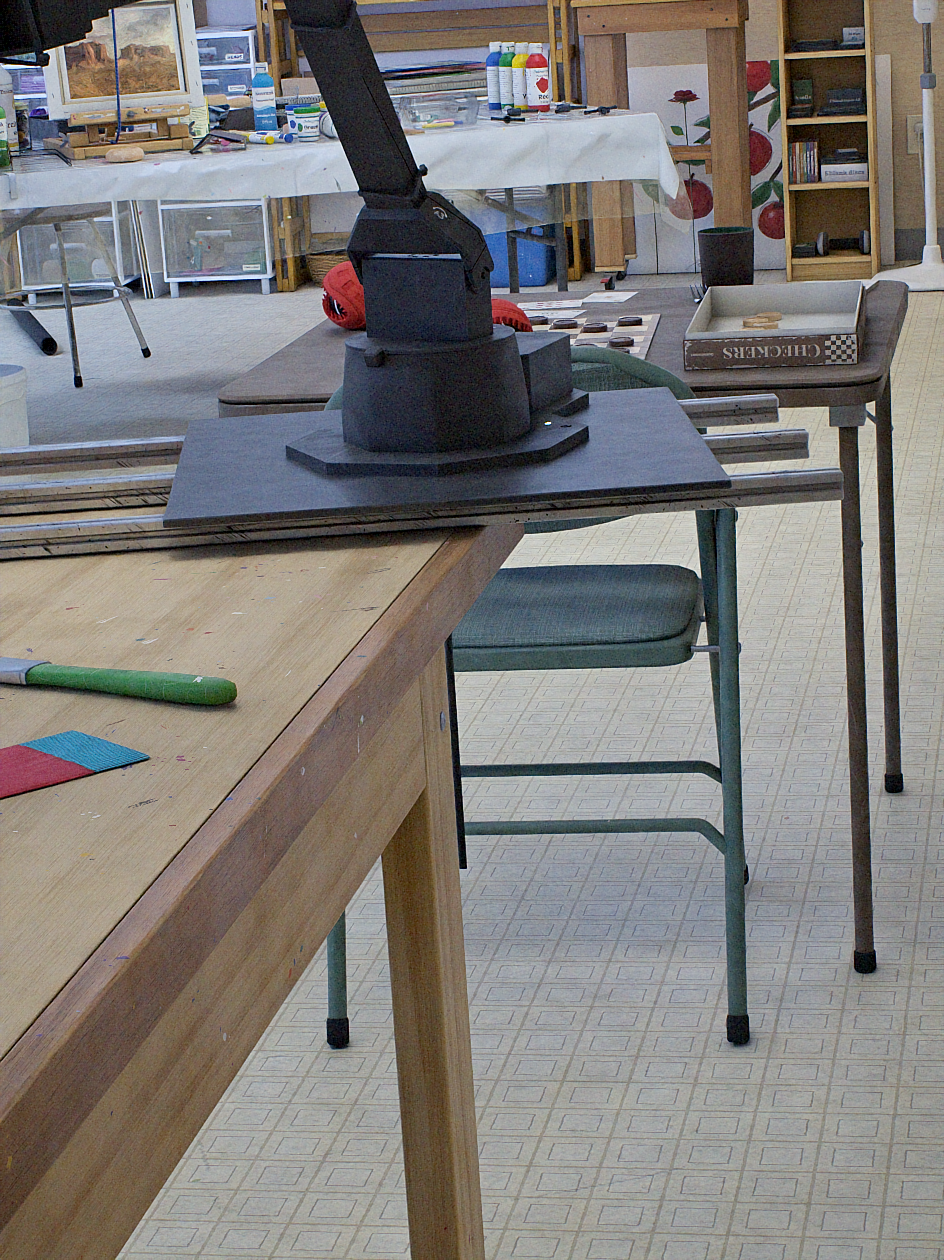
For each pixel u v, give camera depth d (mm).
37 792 1476
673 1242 2859
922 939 3610
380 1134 3149
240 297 9701
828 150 9347
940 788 4183
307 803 1528
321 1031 3443
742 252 3958
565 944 3671
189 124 6785
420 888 2079
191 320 9250
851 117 9084
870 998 3435
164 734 1564
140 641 1763
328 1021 3387
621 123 6897
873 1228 2861
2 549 2000
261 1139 3156
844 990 3464
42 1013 1182
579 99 9670
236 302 9589
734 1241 2853
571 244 9839
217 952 1540
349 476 2074
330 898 1780
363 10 9775
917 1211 2891
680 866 3929
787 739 4462
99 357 8623
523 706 4730
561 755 4455
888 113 9422
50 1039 1153
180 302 9675
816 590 5353
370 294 2138
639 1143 3086
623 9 9015
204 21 9870
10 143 6811
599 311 3918
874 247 9166
